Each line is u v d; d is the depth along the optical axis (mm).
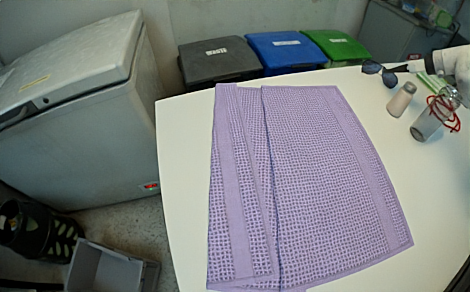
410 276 212
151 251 862
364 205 307
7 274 567
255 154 383
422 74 601
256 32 1111
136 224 948
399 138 407
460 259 199
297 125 422
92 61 428
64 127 480
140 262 651
